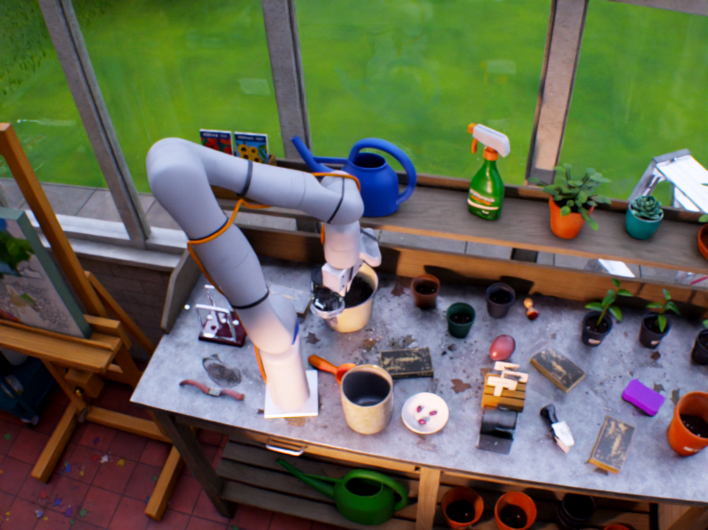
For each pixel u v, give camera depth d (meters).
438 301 1.669
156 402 1.477
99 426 2.430
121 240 2.071
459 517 1.870
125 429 2.367
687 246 1.318
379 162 1.405
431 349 1.560
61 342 1.742
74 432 2.409
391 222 1.408
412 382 1.494
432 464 1.340
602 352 1.524
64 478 2.261
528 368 1.505
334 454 1.499
